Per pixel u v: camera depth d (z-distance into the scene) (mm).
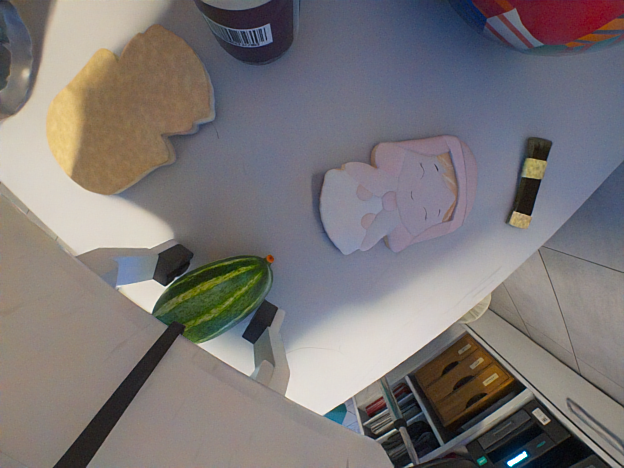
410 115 104
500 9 61
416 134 107
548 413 575
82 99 82
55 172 99
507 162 114
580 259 305
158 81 84
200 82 85
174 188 107
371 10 88
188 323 85
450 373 913
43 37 79
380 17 90
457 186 108
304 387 155
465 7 72
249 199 111
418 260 129
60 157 89
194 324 86
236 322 97
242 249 119
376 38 92
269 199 112
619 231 217
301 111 100
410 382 1002
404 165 102
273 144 104
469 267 133
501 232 127
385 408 1047
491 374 786
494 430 651
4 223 51
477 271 135
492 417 662
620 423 441
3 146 91
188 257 105
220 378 57
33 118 89
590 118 109
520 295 602
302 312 134
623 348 332
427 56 96
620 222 210
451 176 105
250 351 141
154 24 77
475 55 96
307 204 114
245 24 61
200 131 100
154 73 83
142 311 60
